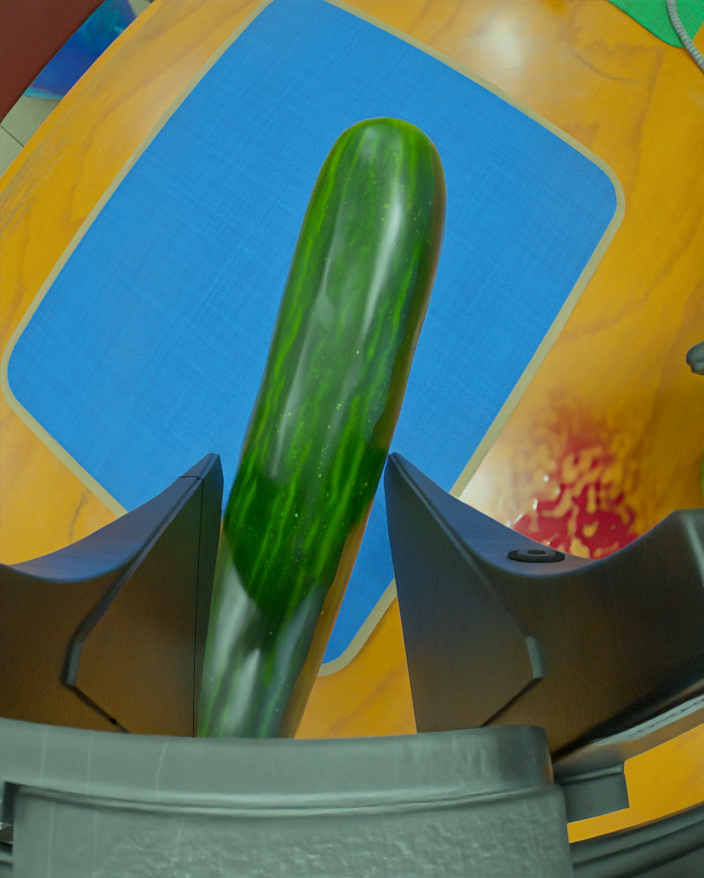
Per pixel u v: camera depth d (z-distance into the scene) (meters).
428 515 0.104
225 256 0.281
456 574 0.087
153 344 0.280
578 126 0.277
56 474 0.281
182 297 0.281
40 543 0.279
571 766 0.063
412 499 0.117
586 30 0.282
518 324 0.266
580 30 0.283
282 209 0.281
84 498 0.279
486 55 0.285
